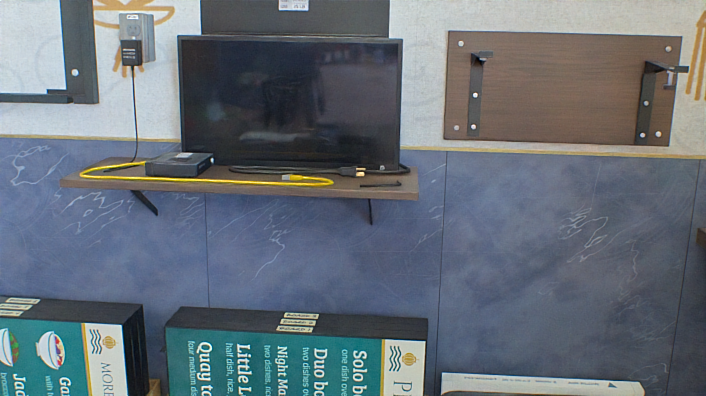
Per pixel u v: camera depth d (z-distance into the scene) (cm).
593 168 169.5
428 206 175.2
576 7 161.9
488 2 163.2
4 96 174.8
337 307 183.8
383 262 179.7
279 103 164.7
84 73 171.7
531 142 170.4
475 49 164.2
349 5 165.6
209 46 162.7
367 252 179.4
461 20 164.7
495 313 180.7
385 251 179.0
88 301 182.4
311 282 182.7
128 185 151.9
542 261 176.3
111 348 172.1
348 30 167.1
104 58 173.9
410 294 181.3
